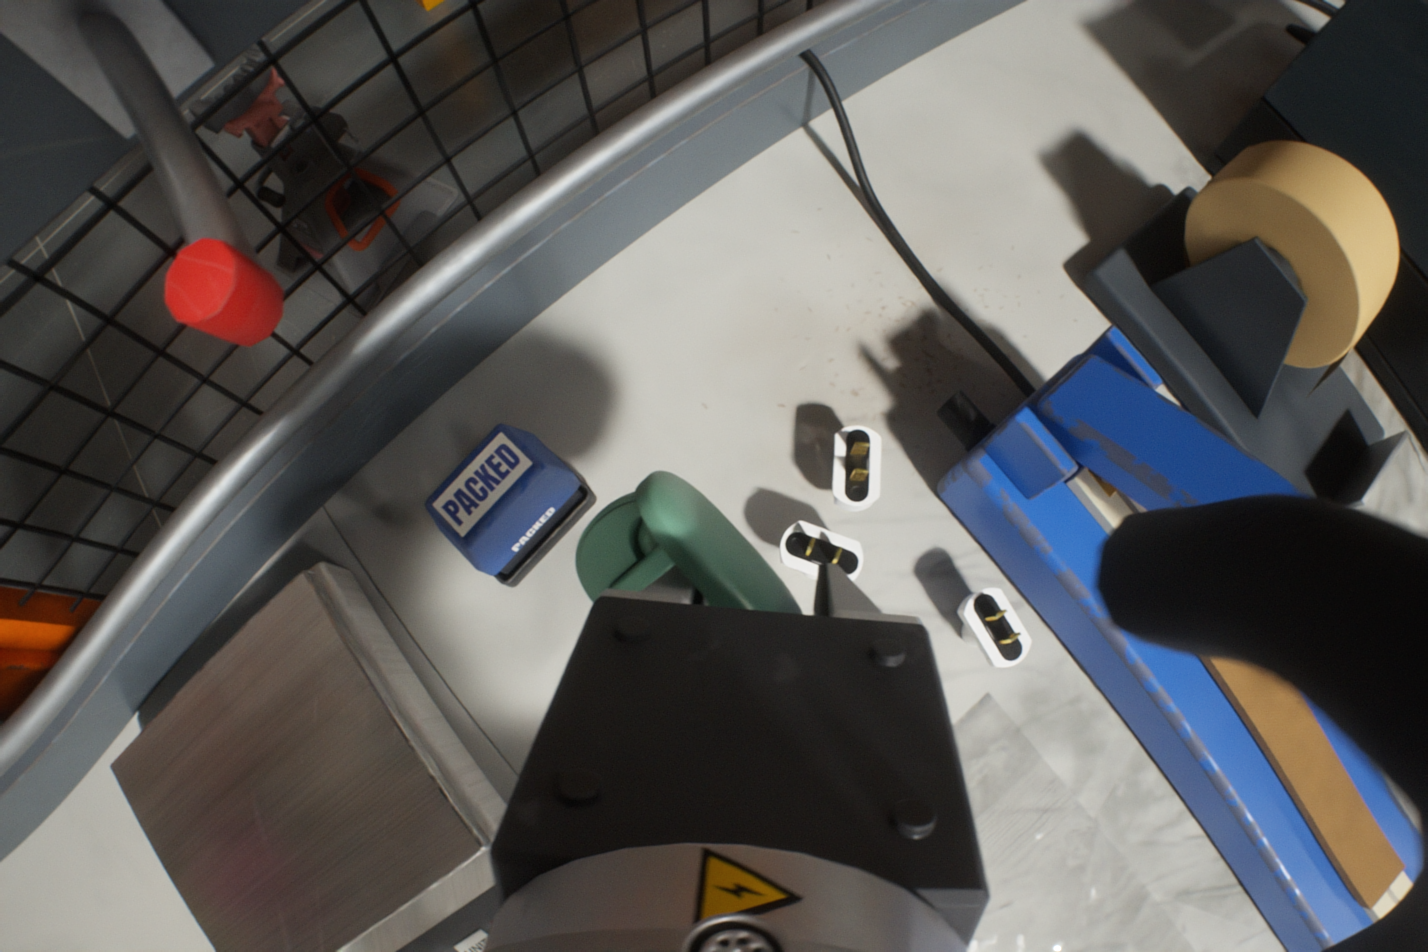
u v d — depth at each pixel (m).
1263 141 0.381
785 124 0.428
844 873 0.085
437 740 0.362
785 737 0.116
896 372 0.423
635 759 0.110
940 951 0.083
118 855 0.385
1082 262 0.432
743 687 0.127
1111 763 0.393
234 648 0.350
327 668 0.348
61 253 0.259
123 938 0.377
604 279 0.431
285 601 0.353
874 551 0.410
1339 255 0.276
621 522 0.221
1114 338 0.308
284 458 0.358
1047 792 0.391
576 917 0.080
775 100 0.398
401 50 0.323
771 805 0.103
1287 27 0.451
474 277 0.369
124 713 0.384
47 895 0.380
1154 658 0.336
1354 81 0.308
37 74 0.122
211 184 0.105
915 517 0.412
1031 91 0.451
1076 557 0.343
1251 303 0.339
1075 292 0.430
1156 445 0.280
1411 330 0.372
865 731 0.119
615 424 0.420
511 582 0.395
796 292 0.429
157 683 0.397
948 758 0.114
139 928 0.378
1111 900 0.382
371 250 1.332
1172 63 0.458
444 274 0.319
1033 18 0.462
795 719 0.120
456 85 0.374
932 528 0.411
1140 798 0.390
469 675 0.402
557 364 0.425
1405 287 0.358
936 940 0.084
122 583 0.301
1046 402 0.309
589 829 0.097
